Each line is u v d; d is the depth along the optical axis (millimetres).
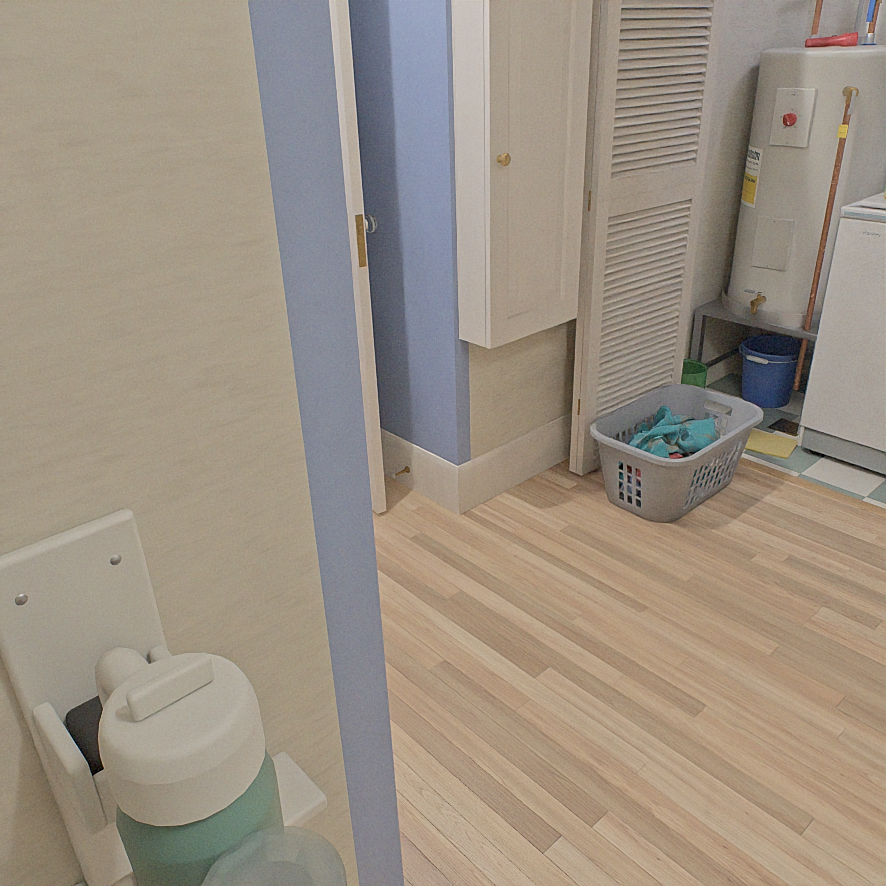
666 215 2663
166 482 549
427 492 2772
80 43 428
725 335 3584
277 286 559
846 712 1862
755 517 2614
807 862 1532
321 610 693
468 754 1786
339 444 645
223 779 391
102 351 490
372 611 739
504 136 2094
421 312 2485
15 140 422
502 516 2663
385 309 2622
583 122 2285
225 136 499
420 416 2676
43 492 493
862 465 2824
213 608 612
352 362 627
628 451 2502
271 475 609
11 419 466
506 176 2146
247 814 412
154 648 568
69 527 512
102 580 527
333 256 582
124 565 535
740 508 2664
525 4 1999
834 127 2718
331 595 696
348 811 814
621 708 1894
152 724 389
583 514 2659
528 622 2180
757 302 3022
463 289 2331
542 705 1910
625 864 1540
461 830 1616
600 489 2801
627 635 2121
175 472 552
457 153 2166
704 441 2686
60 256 456
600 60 2252
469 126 2100
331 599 697
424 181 2275
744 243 3091
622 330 2732
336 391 625
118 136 456
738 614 2184
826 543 2470
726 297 3229
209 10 468
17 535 491
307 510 645
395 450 2836
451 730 1849
